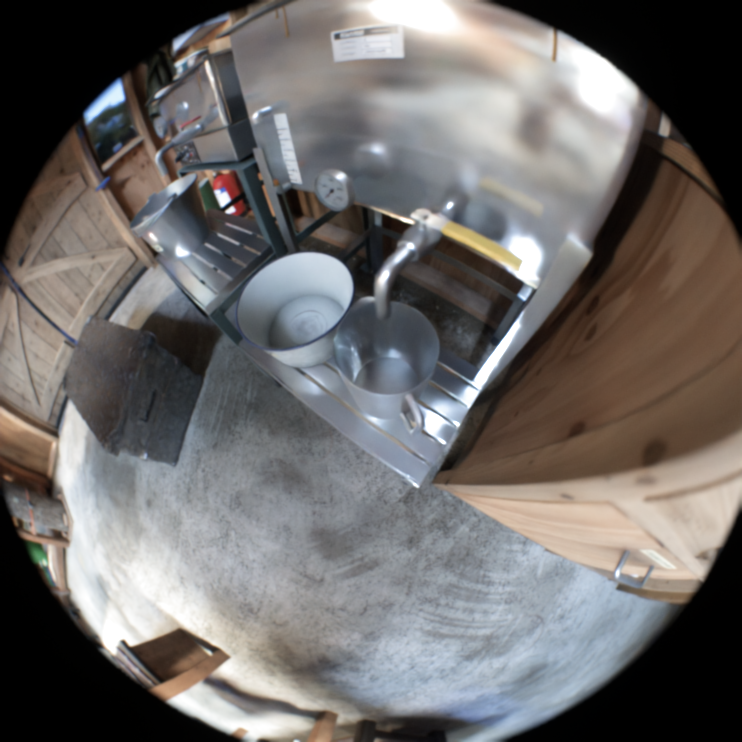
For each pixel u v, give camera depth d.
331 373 0.590
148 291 1.178
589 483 0.122
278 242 0.599
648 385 0.099
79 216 0.498
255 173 0.403
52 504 0.449
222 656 0.413
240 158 0.372
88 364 0.594
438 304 0.992
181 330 1.026
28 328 0.395
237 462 0.799
